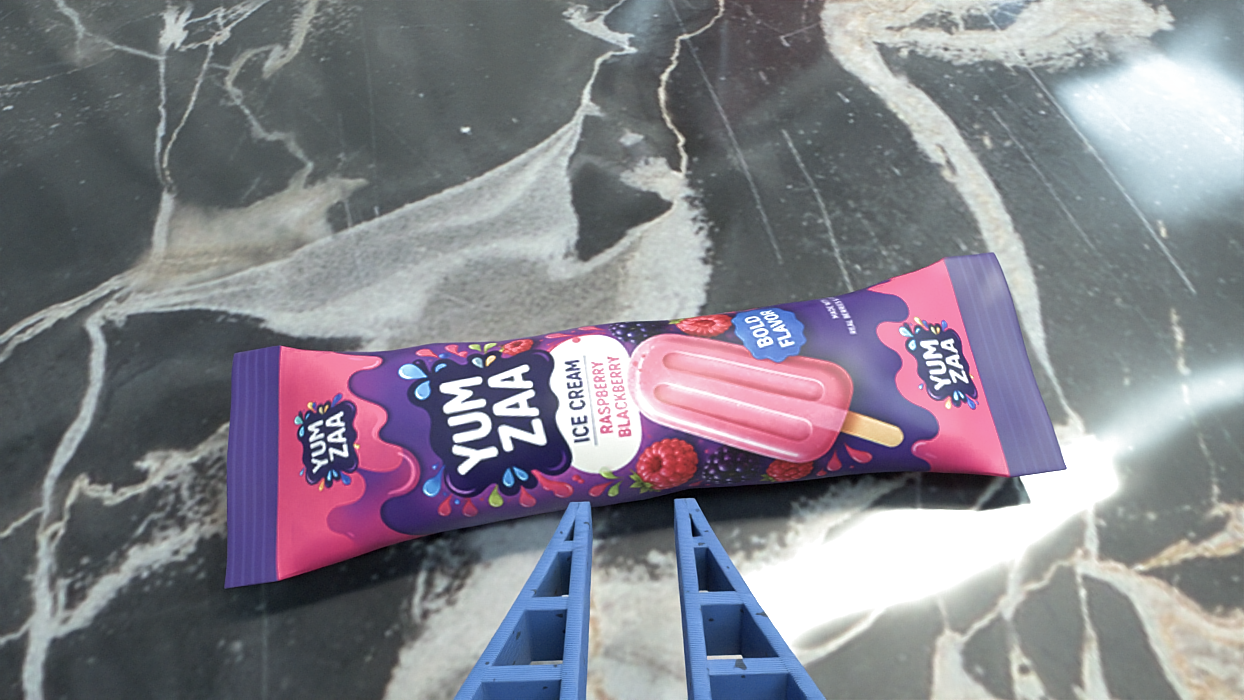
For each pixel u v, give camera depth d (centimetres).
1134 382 21.7
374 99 29.1
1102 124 26.5
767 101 27.9
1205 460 20.5
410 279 24.9
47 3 33.1
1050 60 28.1
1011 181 25.5
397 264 25.2
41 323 24.9
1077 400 21.6
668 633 19.1
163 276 25.5
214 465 22.1
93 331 24.6
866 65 28.5
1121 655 18.3
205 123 29.0
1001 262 23.9
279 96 29.5
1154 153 25.7
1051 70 27.9
